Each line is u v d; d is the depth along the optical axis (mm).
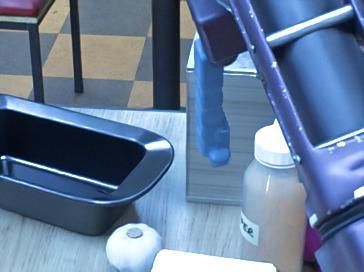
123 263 838
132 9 3223
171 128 1116
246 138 930
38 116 1027
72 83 2754
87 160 1013
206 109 645
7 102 1047
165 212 967
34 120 1031
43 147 1036
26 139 1044
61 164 1031
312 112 432
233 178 957
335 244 405
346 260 397
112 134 989
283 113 426
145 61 2871
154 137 970
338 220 407
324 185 407
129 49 2947
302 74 437
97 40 3009
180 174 1029
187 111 925
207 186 968
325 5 446
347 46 438
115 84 2743
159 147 955
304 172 420
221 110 652
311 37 438
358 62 437
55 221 939
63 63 2870
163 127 1119
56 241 927
